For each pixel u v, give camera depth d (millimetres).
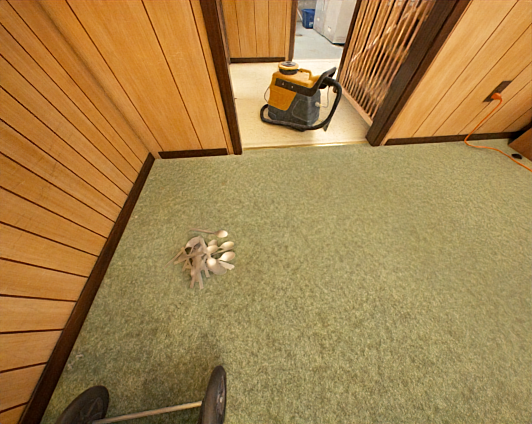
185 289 689
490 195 1015
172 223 864
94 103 749
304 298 678
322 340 602
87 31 644
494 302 682
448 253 798
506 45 845
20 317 469
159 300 664
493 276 741
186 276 718
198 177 1057
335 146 1270
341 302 672
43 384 495
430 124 1182
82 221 653
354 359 574
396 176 1095
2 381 428
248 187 1016
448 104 1072
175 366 556
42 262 525
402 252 797
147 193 975
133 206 909
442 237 847
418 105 1054
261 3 1930
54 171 578
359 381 543
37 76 556
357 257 779
